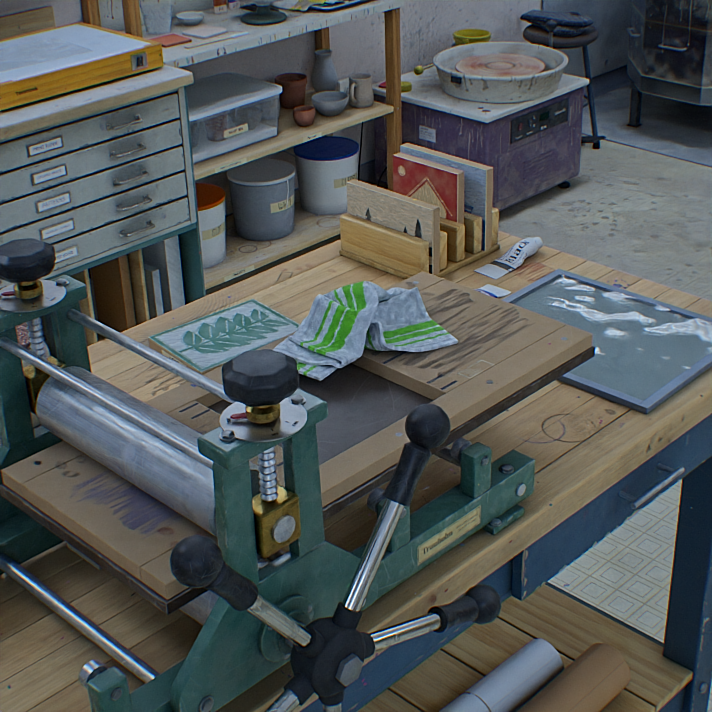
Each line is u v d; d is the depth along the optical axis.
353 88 4.365
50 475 1.388
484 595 1.398
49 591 1.394
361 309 1.622
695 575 2.158
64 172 3.244
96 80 3.295
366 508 1.587
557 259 2.228
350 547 1.518
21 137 3.135
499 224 4.688
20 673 1.341
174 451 1.271
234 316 2.025
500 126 4.510
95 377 1.410
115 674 1.162
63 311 1.444
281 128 4.256
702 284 4.196
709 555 2.121
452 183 2.175
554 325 1.666
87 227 3.354
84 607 1.433
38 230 3.247
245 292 2.146
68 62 3.261
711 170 5.121
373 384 1.582
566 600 2.425
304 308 2.086
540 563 1.691
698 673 2.253
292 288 2.154
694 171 5.116
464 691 2.218
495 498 1.522
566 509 1.620
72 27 3.586
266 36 3.897
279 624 1.149
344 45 4.731
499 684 2.119
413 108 4.692
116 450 1.316
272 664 1.283
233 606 1.103
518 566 1.666
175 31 3.958
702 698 2.308
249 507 1.182
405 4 4.895
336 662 1.207
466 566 1.489
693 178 5.048
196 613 1.305
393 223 2.179
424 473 1.652
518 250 2.215
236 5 4.192
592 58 5.876
